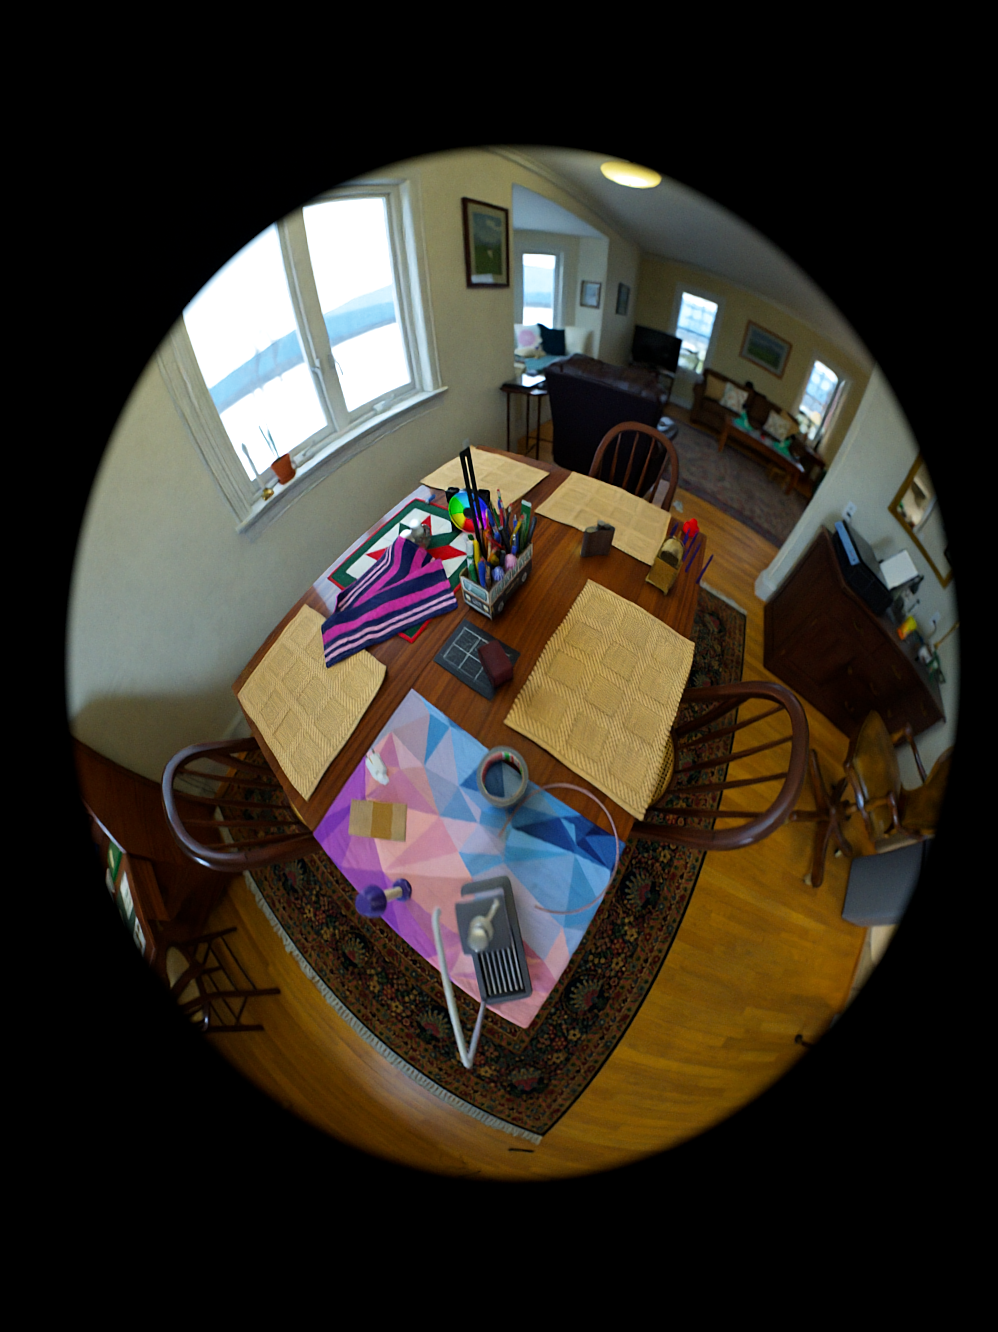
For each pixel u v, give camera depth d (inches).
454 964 15.31
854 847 33.43
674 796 46.36
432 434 65.90
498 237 37.64
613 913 37.97
